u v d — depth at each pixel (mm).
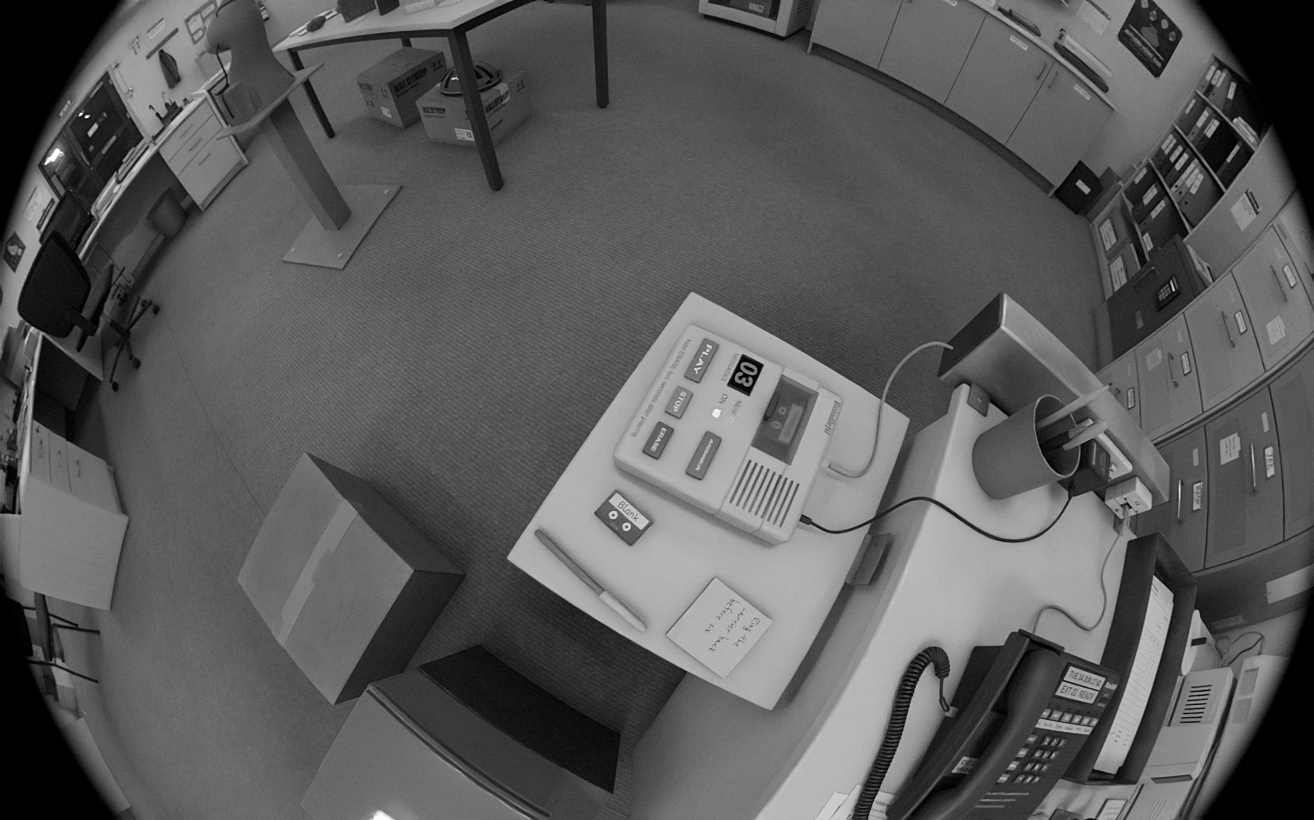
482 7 756
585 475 468
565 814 528
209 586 865
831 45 1892
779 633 416
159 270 1371
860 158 1615
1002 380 380
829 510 463
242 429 1075
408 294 1268
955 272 1410
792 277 1335
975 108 1674
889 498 494
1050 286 1460
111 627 622
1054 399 305
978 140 1875
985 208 1598
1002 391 391
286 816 588
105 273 796
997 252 1488
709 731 544
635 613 420
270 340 1199
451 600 964
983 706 241
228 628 828
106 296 787
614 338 1230
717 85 1769
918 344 1276
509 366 1189
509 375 1179
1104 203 1589
